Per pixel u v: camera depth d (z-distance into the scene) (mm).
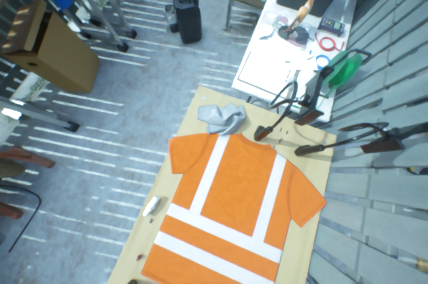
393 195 388
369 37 695
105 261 1214
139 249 536
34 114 1108
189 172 594
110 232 1261
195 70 1622
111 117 1488
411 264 1241
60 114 1488
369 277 372
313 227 560
